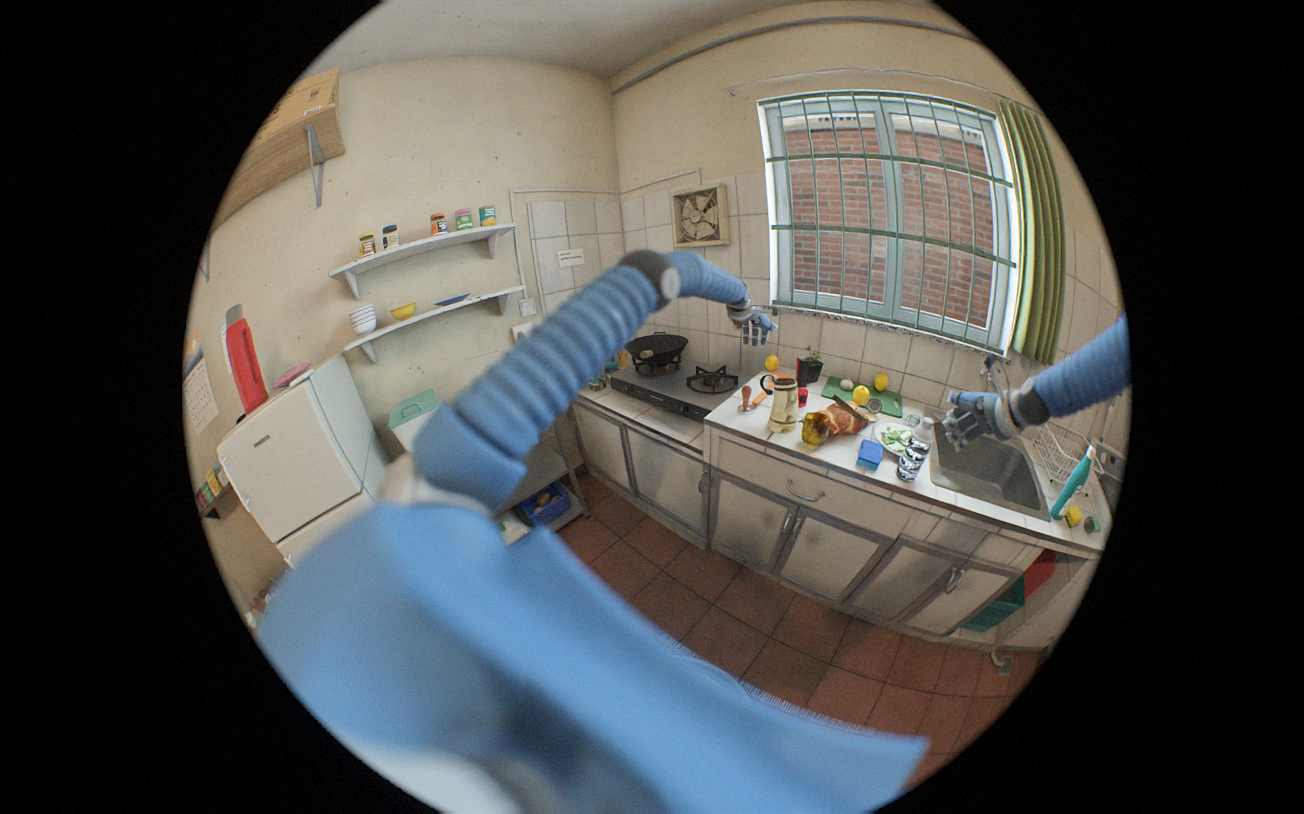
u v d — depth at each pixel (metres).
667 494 1.323
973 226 0.452
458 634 0.064
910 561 0.540
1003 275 0.452
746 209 1.073
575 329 0.308
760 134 0.854
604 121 1.227
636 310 0.368
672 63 0.849
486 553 0.179
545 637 0.119
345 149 0.346
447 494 0.221
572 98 1.022
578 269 1.464
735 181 1.039
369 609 0.050
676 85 0.925
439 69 0.438
